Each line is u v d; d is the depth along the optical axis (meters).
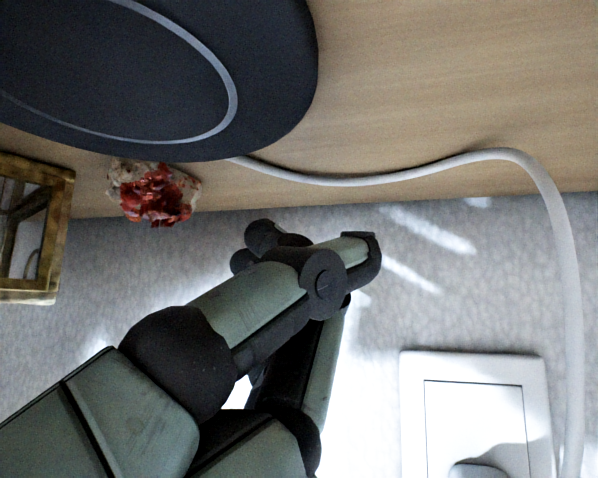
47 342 0.253
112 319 0.244
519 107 0.104
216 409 0.063
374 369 0.196
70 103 0.087
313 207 0.224
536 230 0.190
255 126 0.097
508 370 0.174
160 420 0.052
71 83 0.079
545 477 0.162
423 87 0.096
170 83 0.079
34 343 0.256
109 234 0.259
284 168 0.154
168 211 0.157
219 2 0.057
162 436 0.052
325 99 0.103
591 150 0.131
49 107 0.089
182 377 0.057
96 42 0.067
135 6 0.058
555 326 0.179
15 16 0.061
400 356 0.188
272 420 0.068
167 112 0.090
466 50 0.082
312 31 0.069
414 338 0.194
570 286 0.088
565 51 0.081
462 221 0.200
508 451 0.166
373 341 0.199
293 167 0.153
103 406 0.050
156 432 0.052
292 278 0.077
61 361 0.247
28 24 0.062
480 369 0.177
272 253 0.089
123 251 0.253
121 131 0.101
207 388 0.060
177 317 0.063
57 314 0.256
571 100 0.100
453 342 0.189
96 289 0.252
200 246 0.238
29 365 0.253
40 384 0.247
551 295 0.182
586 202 0.187
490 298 0.189
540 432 0.166
